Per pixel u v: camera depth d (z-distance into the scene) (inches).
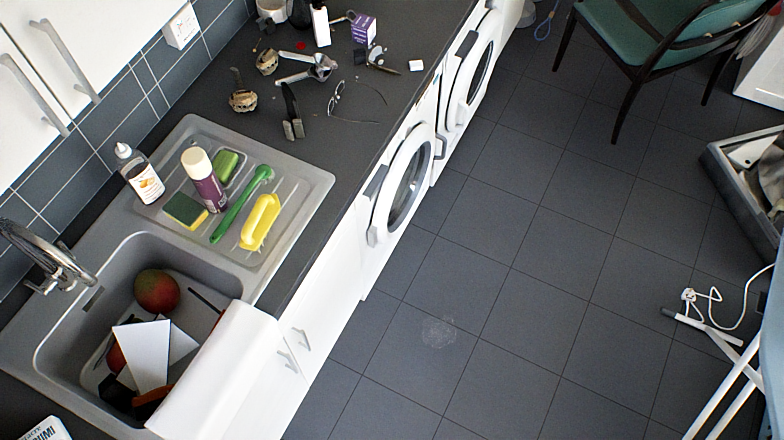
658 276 98.45
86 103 39.90
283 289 57.64
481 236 102.39
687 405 88.49
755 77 111.04
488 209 104.93
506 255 100.61
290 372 72.36
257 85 70.05
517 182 107.55
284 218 61.58
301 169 64.16
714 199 105.38
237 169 64.19
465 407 88.72
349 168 64.29
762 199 100.56
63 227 60.82
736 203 101.98
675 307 95.84
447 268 99.58
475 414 88.22
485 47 90.02
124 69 59.64
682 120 113.82
